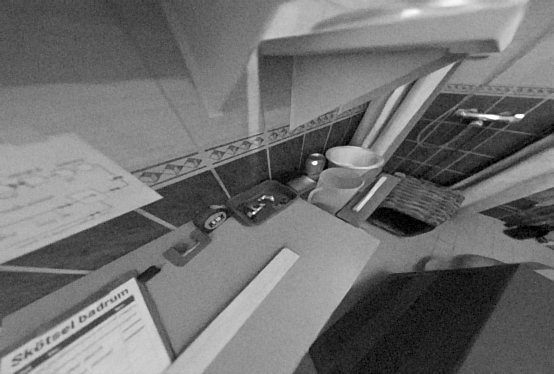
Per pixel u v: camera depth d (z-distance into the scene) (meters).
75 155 0.159
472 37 0.103
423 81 0.406
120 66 0.141
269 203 0.380
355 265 0.263
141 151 0.196
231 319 0.197
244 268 0.263
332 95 0.258
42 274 0.215
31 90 0.120
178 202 0.290
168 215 0.295
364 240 0.300
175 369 0.165
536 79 0.732
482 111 0.901
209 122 0.229
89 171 0.174
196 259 0.276
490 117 0.848
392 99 0.469
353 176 0.523
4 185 0.141
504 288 0.361
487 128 0.921
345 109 0.458
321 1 0.221
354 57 0.207
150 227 0.286
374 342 0.445
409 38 0.120
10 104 0.118
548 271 0.918
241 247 0.293
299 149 0.463
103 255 0.259
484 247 1.042
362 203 0.423
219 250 0.289
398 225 1.167
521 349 0.282
